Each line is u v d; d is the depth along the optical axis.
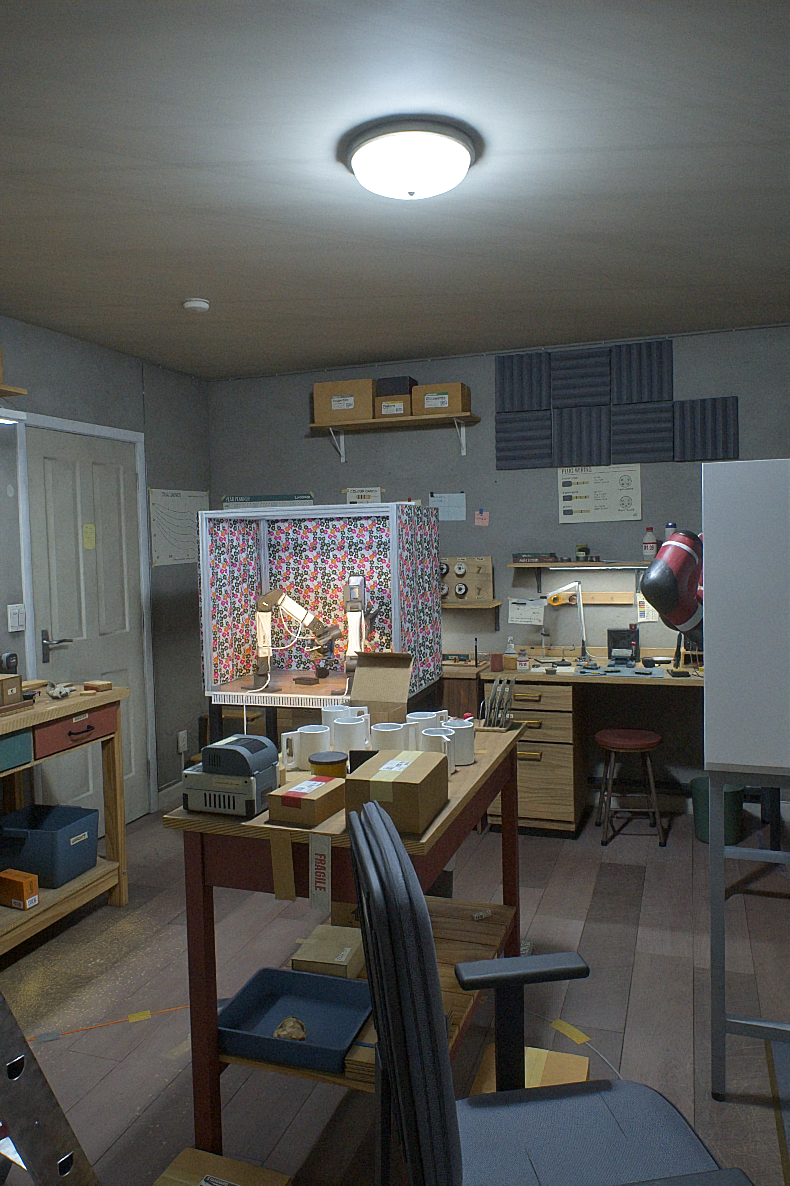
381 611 4.070
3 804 3.545
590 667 4.082
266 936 3.094
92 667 4.119
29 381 3.737
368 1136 2.045
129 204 2.461
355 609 3.618
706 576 2.067
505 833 2.641
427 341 4.273
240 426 5.062
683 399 4.235
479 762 2.205
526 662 4.005
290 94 1.877
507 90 1.883
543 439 4.457
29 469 3.736
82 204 2.452
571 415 4.403
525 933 3.068
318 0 1.552
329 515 4.075
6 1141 1.648
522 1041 1.552
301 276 3.171
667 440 4.250
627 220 2.685
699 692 4.286
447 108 1.955
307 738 2.159
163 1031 2.508
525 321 3.922
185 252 2.878
